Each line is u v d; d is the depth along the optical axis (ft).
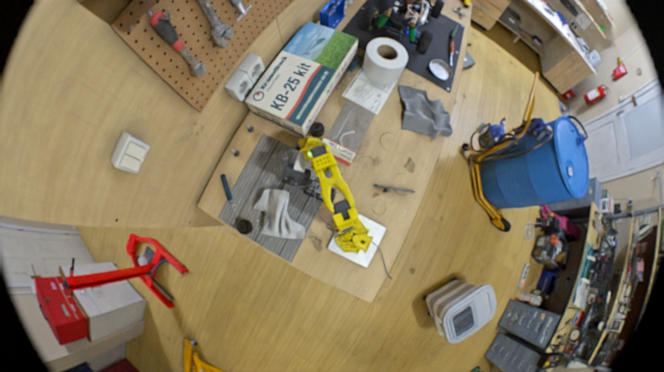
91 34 0.467
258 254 4.889
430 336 4.460
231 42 1.562
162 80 1.179
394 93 2.603
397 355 4.364
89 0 0.320
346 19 2.860
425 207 5.138
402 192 2.368
